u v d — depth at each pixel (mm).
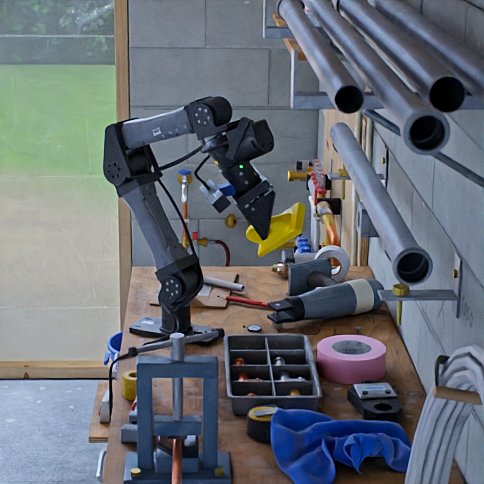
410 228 2520
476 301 1934
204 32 4244
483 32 1886
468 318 1990
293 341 2508
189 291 2544
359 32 2386
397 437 2126
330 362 2380
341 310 2688
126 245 4469
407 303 2557
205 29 4242
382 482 2001
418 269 1999
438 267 2235
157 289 2868
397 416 2200
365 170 2451
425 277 1953
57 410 4342
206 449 2001
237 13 4229
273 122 4339
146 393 1970
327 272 2847
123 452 2094
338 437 2132
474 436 1951
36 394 4470
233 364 2420
